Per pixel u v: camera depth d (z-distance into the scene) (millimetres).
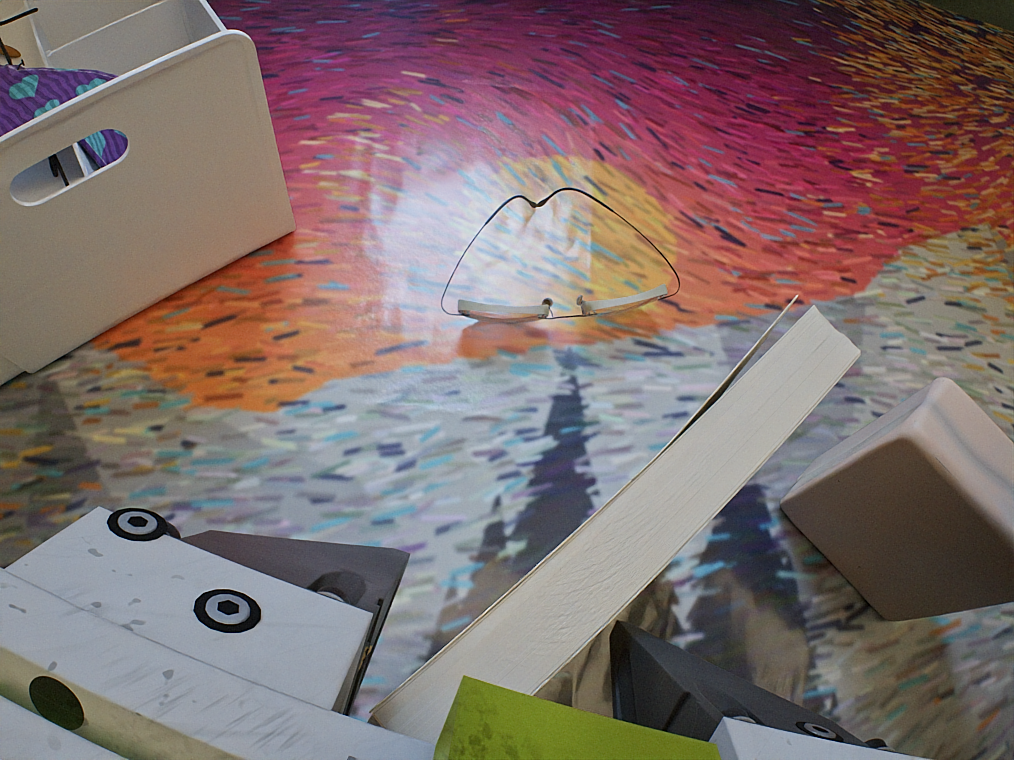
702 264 428
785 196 462
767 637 328
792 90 517
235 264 404
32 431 346
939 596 280
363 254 413
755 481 366
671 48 526
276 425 360
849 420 387
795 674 320
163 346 376
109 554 75
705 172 465
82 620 62
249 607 76
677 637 326
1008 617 337
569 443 368
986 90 557
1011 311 436
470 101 479
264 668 68
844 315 420
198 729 55
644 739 60
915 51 569
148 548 79
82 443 346
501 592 331
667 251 431
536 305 372
